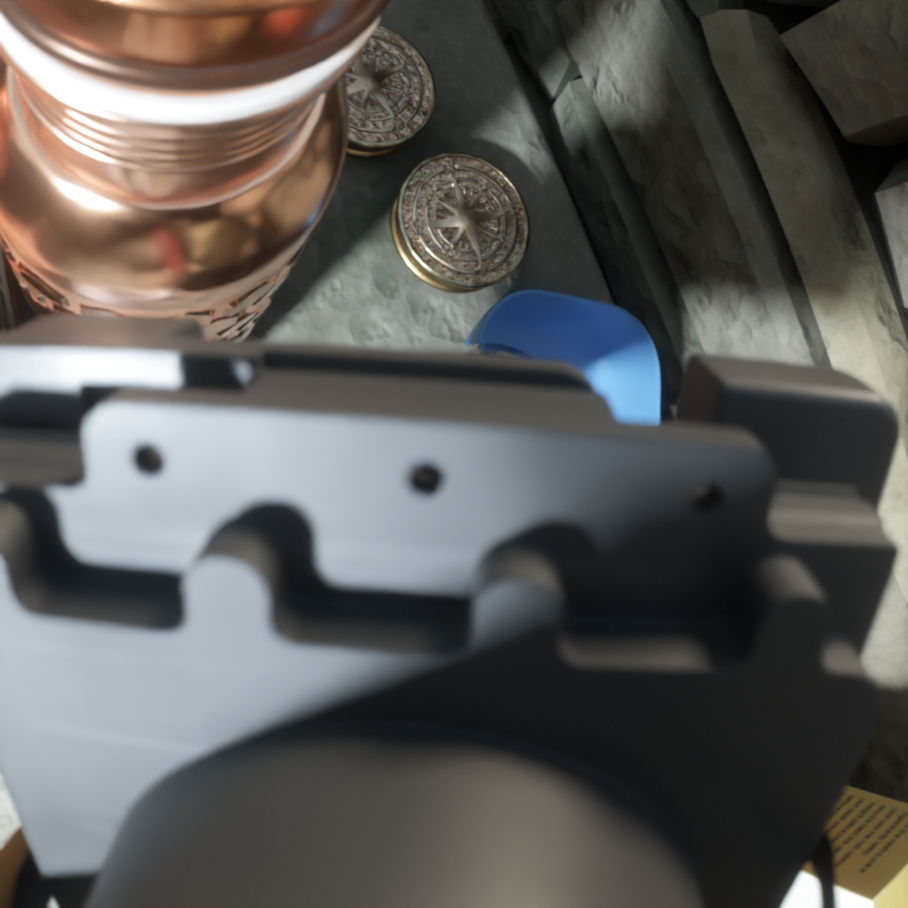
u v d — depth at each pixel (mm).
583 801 55
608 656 55
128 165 106
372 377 64
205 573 51
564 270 412
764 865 64
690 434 54
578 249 416
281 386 61
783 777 59
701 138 349
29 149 111
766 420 71
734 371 72
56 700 57
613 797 57
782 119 319
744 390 70
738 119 336
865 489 73
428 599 58
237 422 53
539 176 409
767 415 70
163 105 85
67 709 58
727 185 352
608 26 365
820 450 72
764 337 373
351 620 57
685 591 58
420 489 55
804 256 341
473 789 52
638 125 383
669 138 368
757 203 351
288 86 91
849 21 265
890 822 300
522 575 52
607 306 366
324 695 56
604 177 425
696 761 58
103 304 143
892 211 292
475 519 55
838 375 75
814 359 362
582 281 416
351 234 366
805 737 57
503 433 53
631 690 55
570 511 55
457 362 65
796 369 75
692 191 372
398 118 360
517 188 403
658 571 57
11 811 294
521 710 56
